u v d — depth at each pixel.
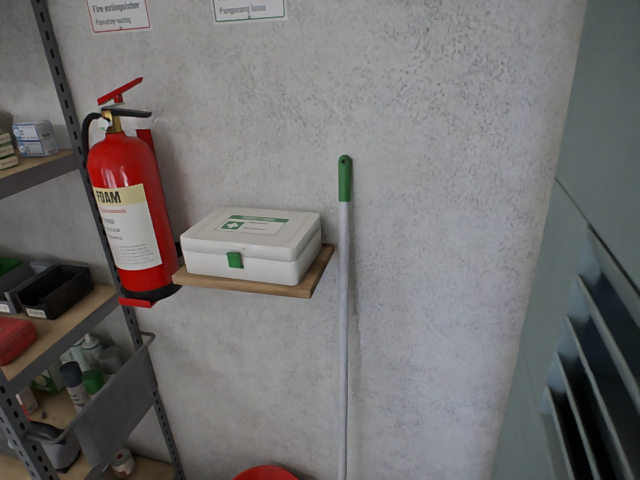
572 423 0.407
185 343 1.287
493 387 1.063
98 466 1.171
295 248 0.802
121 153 0.868
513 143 0.798
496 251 0.902
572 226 0.272
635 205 0.188
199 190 1.027
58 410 1.343
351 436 1.282
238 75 0.876
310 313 1.108
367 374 1.152
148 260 0.969
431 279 0.972
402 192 0.898
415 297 1.004
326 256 0.938
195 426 1.468
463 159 0.835
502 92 0.764
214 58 0.873
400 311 1.033
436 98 0.798
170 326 1.270
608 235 0.215
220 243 0.839
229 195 1.011
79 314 1.113
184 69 0.900
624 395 0.349
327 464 1.373
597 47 0.245
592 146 0.245
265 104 0.889
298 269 0.827
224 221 0.929
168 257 1.007
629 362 0.363
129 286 0.997
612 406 0.340
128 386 1.142
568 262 0.275
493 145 0.809
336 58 0.812
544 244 0.336
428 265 0.958
